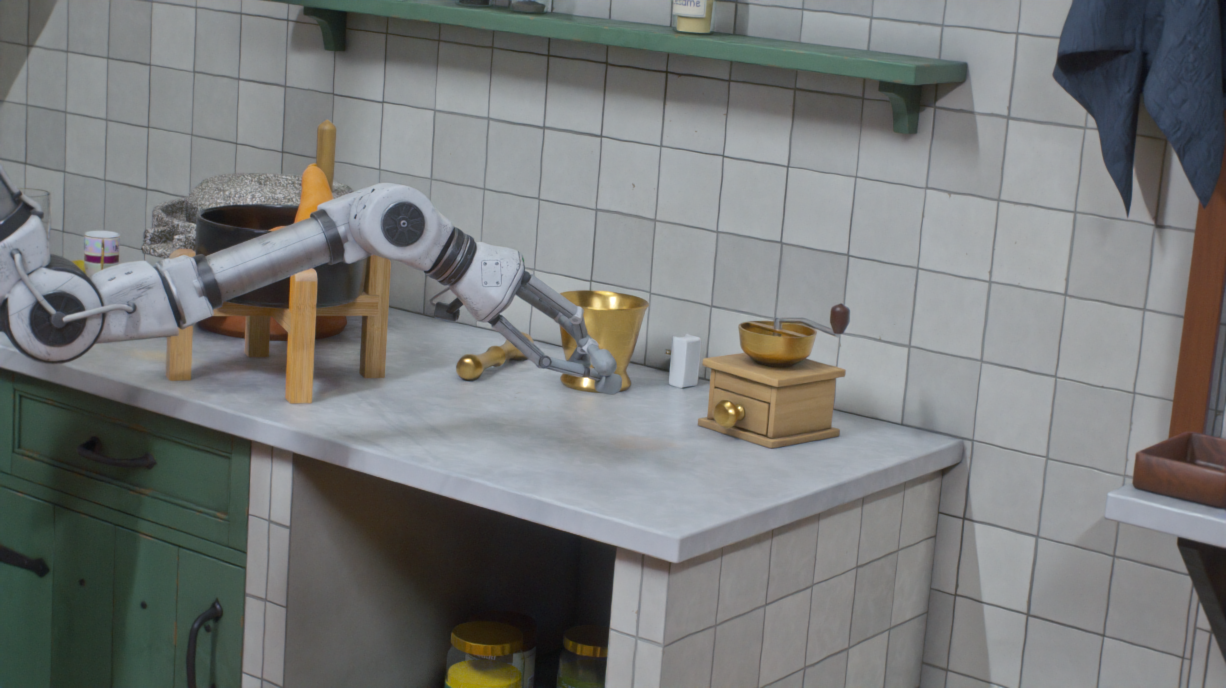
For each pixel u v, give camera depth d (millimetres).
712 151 2892
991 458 2705
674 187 2936
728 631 2392
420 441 2521
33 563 2889
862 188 2765
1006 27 2621
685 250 2938
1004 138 2641
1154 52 2452
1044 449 2661
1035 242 2634
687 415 2739
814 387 2648
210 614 2676
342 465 2499
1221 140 2387
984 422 2704
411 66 3184
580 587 3100
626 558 2304
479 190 3137
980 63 2647
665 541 2240
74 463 2830
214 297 2285
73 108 3632
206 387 2698
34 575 2895
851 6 2742
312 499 2620
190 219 2986
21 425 2884
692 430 2666
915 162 2716
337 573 2681
